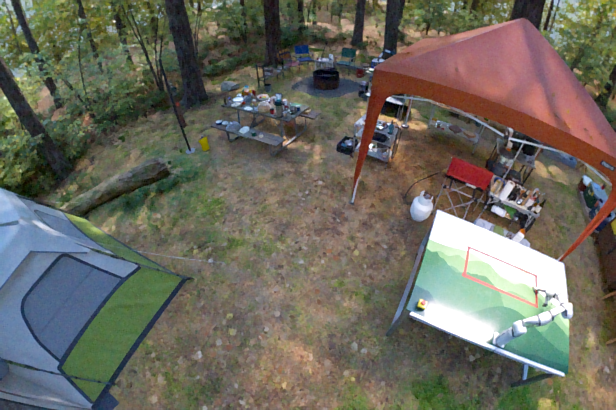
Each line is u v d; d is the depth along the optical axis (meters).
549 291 1.672
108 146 5.650
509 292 1.955
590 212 3.481
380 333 2.594
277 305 2.856
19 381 1.208
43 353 1.528
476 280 2.074
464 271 2.148
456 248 2.328
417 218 3.576
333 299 2.897
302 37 13.490
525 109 1.808
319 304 2.857
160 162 4.322
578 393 1.728
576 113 1.685
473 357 2.298
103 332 2.119
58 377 1.597
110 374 2.089
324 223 3.682
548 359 1.480
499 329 1.738
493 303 1.904
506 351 1.605
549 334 1.623
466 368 2.229
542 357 1.504
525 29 2.008
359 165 3.349
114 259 2.267
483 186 3.051
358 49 11.319
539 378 1.634
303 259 3.282
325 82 7.029
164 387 2.153
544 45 1.912
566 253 2.225
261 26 13.451
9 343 1.260
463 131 4.949
